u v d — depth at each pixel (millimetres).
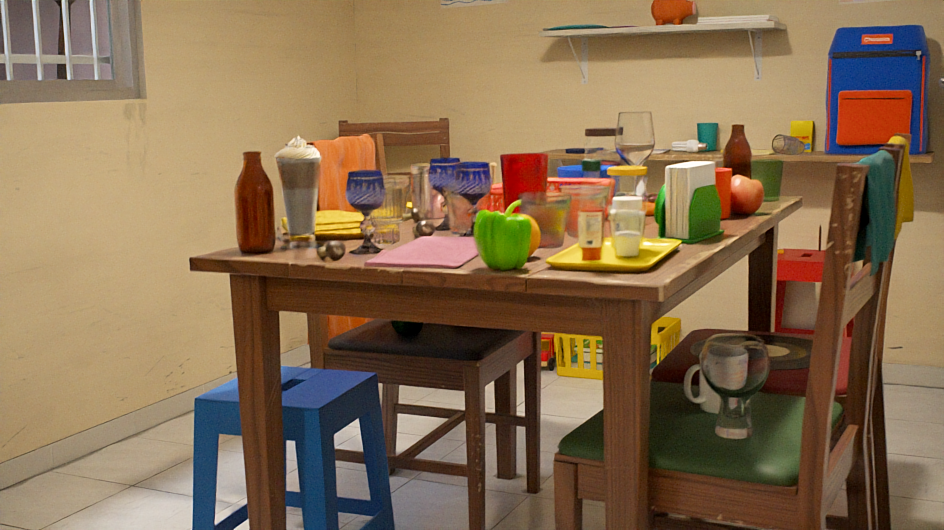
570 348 3862
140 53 3304
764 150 3646
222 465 3041
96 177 3148
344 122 4144
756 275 2517
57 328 3043
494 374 2472
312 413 1995
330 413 2033
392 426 2909
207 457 2079
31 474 2972
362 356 2467
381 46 4337
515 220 1600
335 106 4276
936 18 3476
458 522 2609
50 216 2999
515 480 2878
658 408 1898
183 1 3446
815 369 1541
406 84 4316
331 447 2034
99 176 3158
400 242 1932
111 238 3215
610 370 1579
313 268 1713
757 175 3793
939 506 2634
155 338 3409
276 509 1909
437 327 2574
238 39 3707
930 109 3525
